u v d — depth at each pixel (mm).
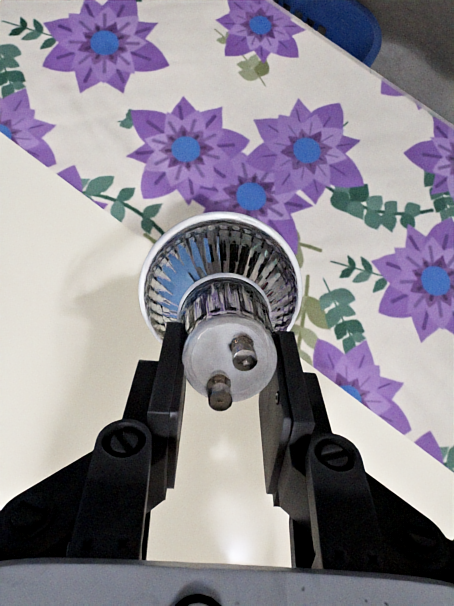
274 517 276
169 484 114
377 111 349
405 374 304
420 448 293
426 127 349
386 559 78
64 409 281
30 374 284
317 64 354
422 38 971
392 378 303
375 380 301
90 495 83
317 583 67
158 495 104
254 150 333
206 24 354
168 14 354
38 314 292
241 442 285
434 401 301
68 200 312
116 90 335
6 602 60
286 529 275
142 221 314
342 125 344
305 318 307
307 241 320
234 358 105
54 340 290
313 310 309
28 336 289
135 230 312
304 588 66
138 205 316
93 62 339
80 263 302
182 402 123
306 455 100
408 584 68
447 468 291
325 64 355
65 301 296
